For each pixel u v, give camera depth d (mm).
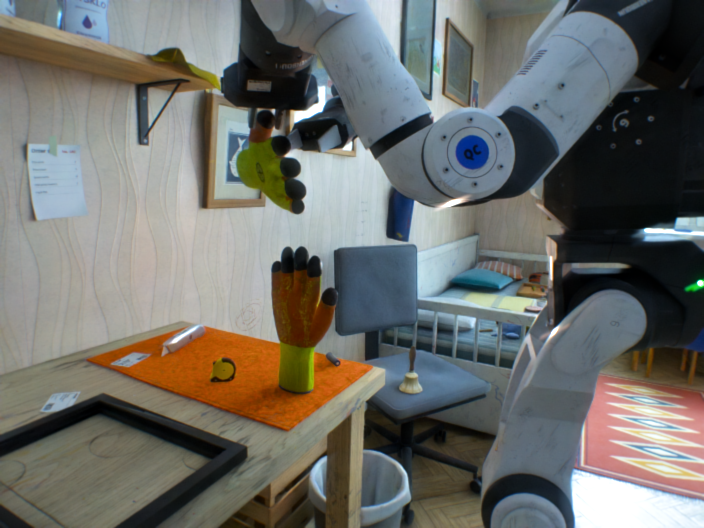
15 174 853
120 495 540
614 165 578
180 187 1202
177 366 921
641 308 611
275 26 416
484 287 3121
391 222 2417
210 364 938
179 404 772
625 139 565
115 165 1034
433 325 2139
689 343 641
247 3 459
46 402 757
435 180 384
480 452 1983
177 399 790
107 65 887
